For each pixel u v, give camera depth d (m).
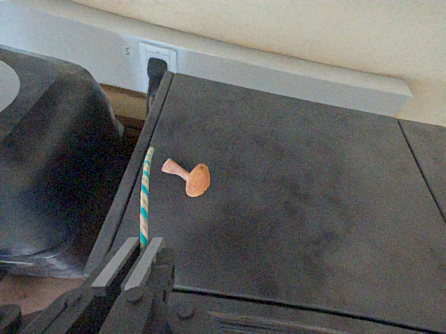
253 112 0.378
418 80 0.557
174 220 0.259
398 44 0.499
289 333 0.435
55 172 0.297
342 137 0.381
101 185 0.414
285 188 0.308
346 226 0.293
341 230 0.289
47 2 0.469
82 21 0.460
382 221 0.306
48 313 0.078
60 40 0.492
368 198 0.323
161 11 0.485
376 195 0.328
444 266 0.287
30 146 0.279
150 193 0.271
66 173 0.314
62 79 0.334
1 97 0.294
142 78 0.540
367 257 0.276
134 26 0.484
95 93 0.364
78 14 0.469
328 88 0.519
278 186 0.308
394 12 0.457
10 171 0.261
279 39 0.506
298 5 0.456
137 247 0.117
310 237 0.276
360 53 0.517
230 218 0.271
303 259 0.261
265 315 0.228
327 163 0.345
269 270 0.248
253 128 0.358
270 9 0.464
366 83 0.519
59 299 0.083
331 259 0.266
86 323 0.082
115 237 0.240
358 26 0.477
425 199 0.339
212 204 0.277
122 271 0.101
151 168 0.289
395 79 0.546
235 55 0.494
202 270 0.236
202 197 0.280
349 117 0.413
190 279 0.230
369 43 0.500
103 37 0.476
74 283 0.469
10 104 0.293
